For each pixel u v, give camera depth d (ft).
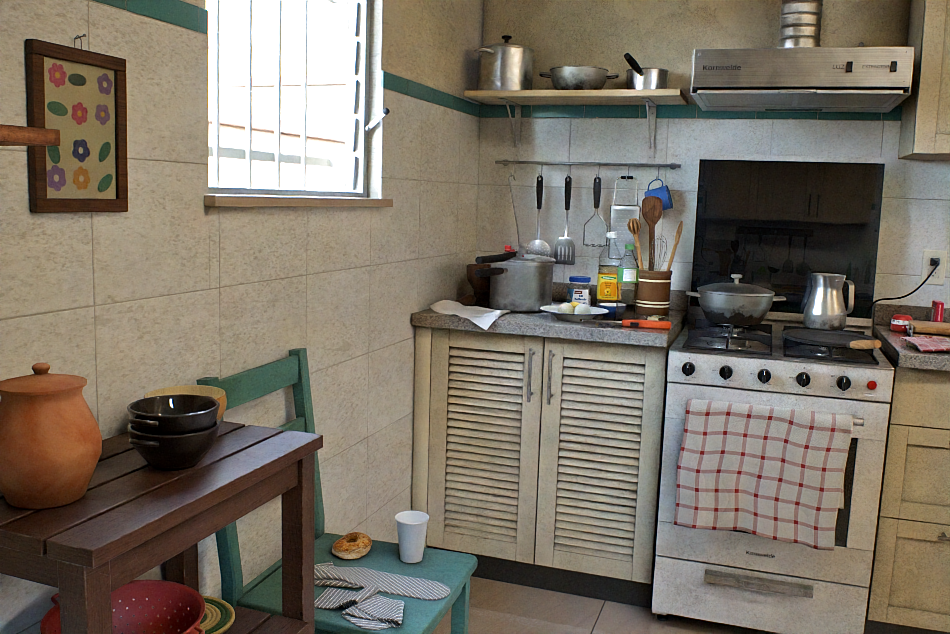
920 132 7.971
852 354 7.989
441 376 8.990
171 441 4.117
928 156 8.398
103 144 4.593
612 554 8.624
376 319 8.129
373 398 8.197
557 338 8.521
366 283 7.867
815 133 9.247
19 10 4.032
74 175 4.416
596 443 8.526
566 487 8.686
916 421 7.505
